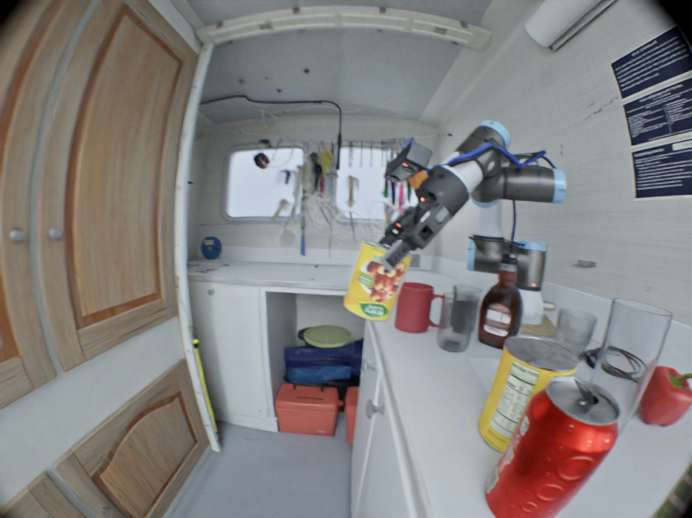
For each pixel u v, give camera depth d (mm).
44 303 253
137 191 515
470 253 542
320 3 479
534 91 471
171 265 711
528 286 456
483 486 119
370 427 415
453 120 1138
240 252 1625
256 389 1057
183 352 799
